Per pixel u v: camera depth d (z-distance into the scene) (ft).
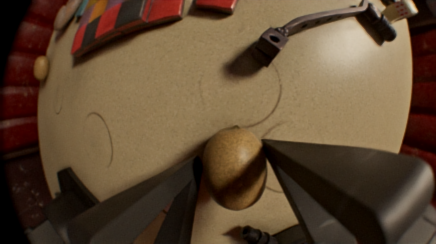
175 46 0.306
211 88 0.325
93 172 0.340
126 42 0.291
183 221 0.164
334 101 0.341
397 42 0.317
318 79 0.332
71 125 0.309
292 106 0.338
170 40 0.302
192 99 0.326
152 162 0.343
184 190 0.210
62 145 0.316
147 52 0.302
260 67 0.323
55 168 0.327
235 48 0.314
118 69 0.302
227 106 0.332
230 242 0.392
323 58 0.324
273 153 0.206
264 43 0.248
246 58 0.319
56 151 0.316
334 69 0.329
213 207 0.368
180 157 0.344
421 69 0.746
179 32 0.300
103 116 0.317
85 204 0.329
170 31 0.298
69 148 0.321
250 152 0.209
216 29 0.305
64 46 0.246
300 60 0.323
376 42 0.318
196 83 0.322
